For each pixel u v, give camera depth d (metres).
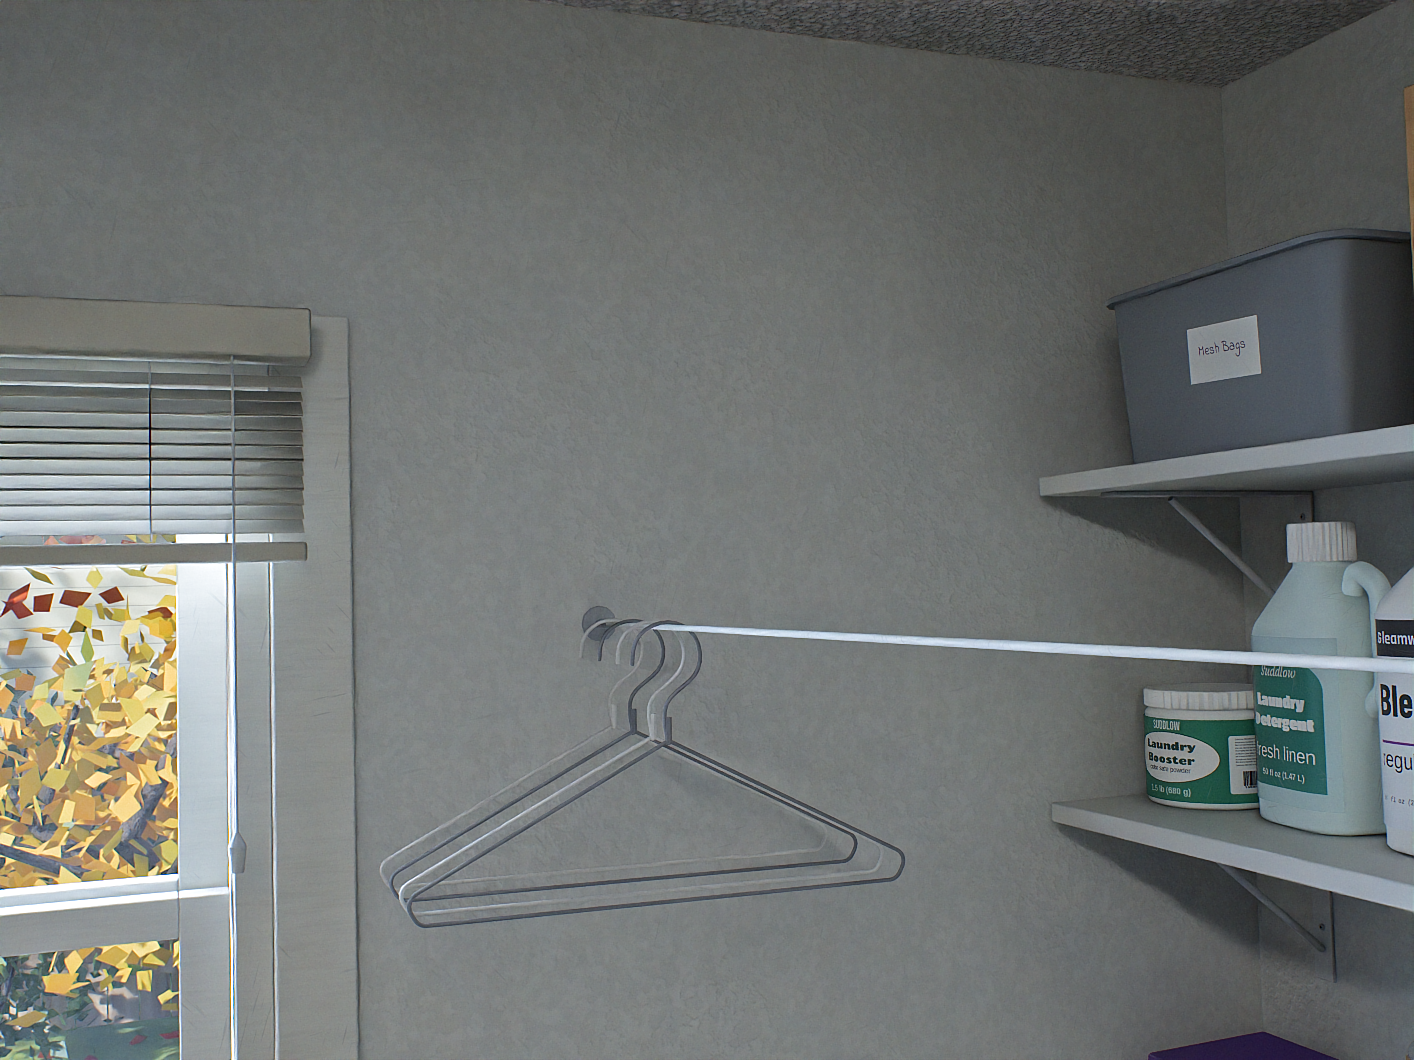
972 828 1.379
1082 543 1.443
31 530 1.058
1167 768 1.333
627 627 1.173
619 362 1.277
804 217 1.351
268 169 1.177
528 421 1.244
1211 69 1.482
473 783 1.209
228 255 1.162
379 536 1.193
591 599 1.255
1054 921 1.406
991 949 1.379
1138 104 1.498
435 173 1.227
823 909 1.318
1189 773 1.316
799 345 1.342
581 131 1.276
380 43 1.216
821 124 1.363
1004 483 1.414
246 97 1.174
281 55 1.186
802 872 1.313
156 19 1.152
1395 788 1.086
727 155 1.326
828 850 1.324
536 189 1.258
